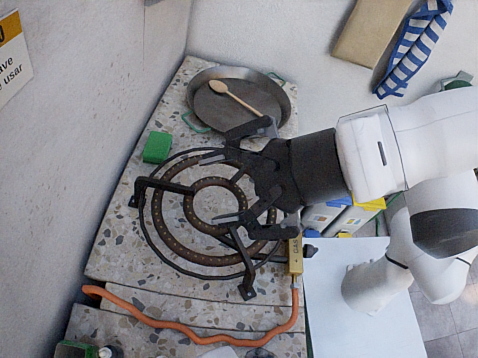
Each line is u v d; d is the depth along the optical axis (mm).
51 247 307
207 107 882
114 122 525
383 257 662
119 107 537
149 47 635
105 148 499
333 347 624
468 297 1647
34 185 264
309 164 252
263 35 1051
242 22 1003
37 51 231
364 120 207
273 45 1087
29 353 211
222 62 1114
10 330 184
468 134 224
